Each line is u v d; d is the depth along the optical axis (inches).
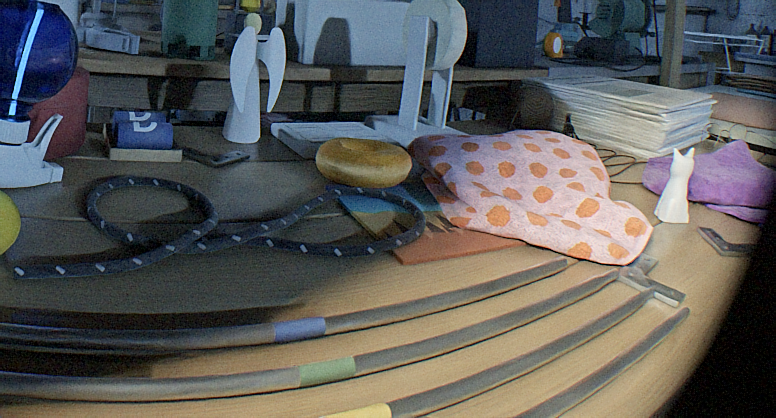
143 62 26.87
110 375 7.08
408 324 7.63
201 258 11.48
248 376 6.46
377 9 28.39
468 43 29.10
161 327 8.56
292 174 17.67
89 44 30.87
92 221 13.34
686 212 7.26
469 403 4.90
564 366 4.72
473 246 10.09
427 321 7.57
